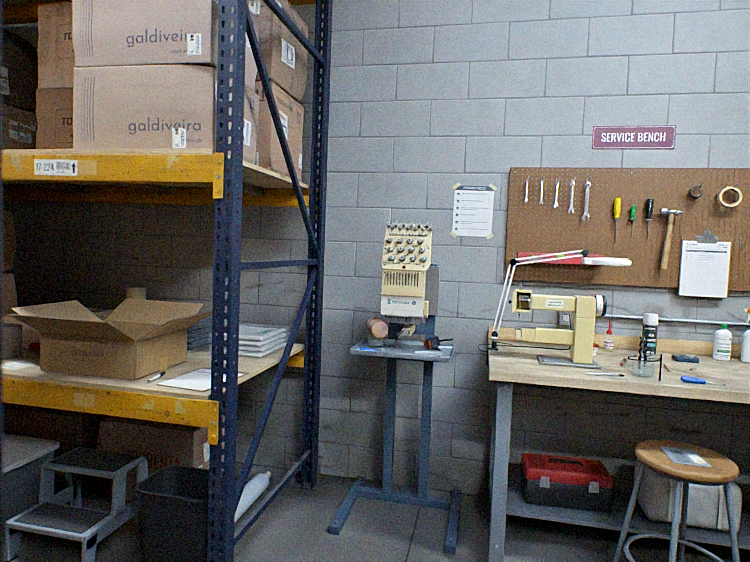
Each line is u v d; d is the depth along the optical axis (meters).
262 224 3.074
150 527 2.041
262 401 3.133
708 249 2.534
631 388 1.961
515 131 2.736
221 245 1.825
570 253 2.682
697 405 2.610
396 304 2.483
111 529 2.185
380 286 2.938
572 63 2.659
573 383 2.006
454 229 2.829
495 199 2.776
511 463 2.826
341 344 3.006
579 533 2.526
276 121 2.218
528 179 2.612
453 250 2.838
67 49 2.577
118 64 1.948
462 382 2.862
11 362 2.238
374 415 2.983
